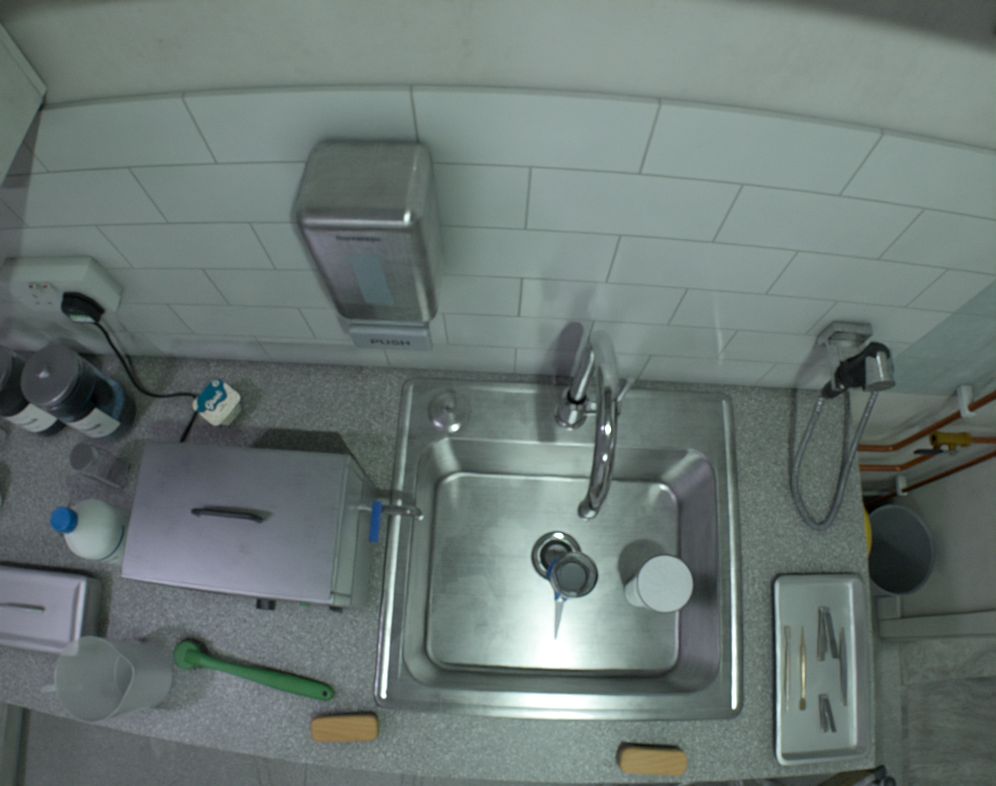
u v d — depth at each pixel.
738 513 0.953
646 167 0.557
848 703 0.848
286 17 0.424
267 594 0.707
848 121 0.483
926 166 0.507
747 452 0.991
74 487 0.960
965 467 1.315
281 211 0.645
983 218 0.562
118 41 0.434
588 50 0.447
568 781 0.819
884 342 0.846
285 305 0.848
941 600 1.466
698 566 1.003
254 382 1.028
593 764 0.828
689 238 0.656
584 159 0.553
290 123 0.521
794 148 0.512
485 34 0.438
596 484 0.655
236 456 0.760
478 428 1.001
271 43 0.447
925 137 0.482
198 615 0.894
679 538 1.105
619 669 1.031
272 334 0.938
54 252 0.723
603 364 0.656
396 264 0.559
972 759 1.572
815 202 0.578
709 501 0.986
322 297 0.822
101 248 0.715
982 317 0.764
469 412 1.005
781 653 0.878
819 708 0.847
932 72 0.418
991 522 1.310
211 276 0.778
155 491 0.743
